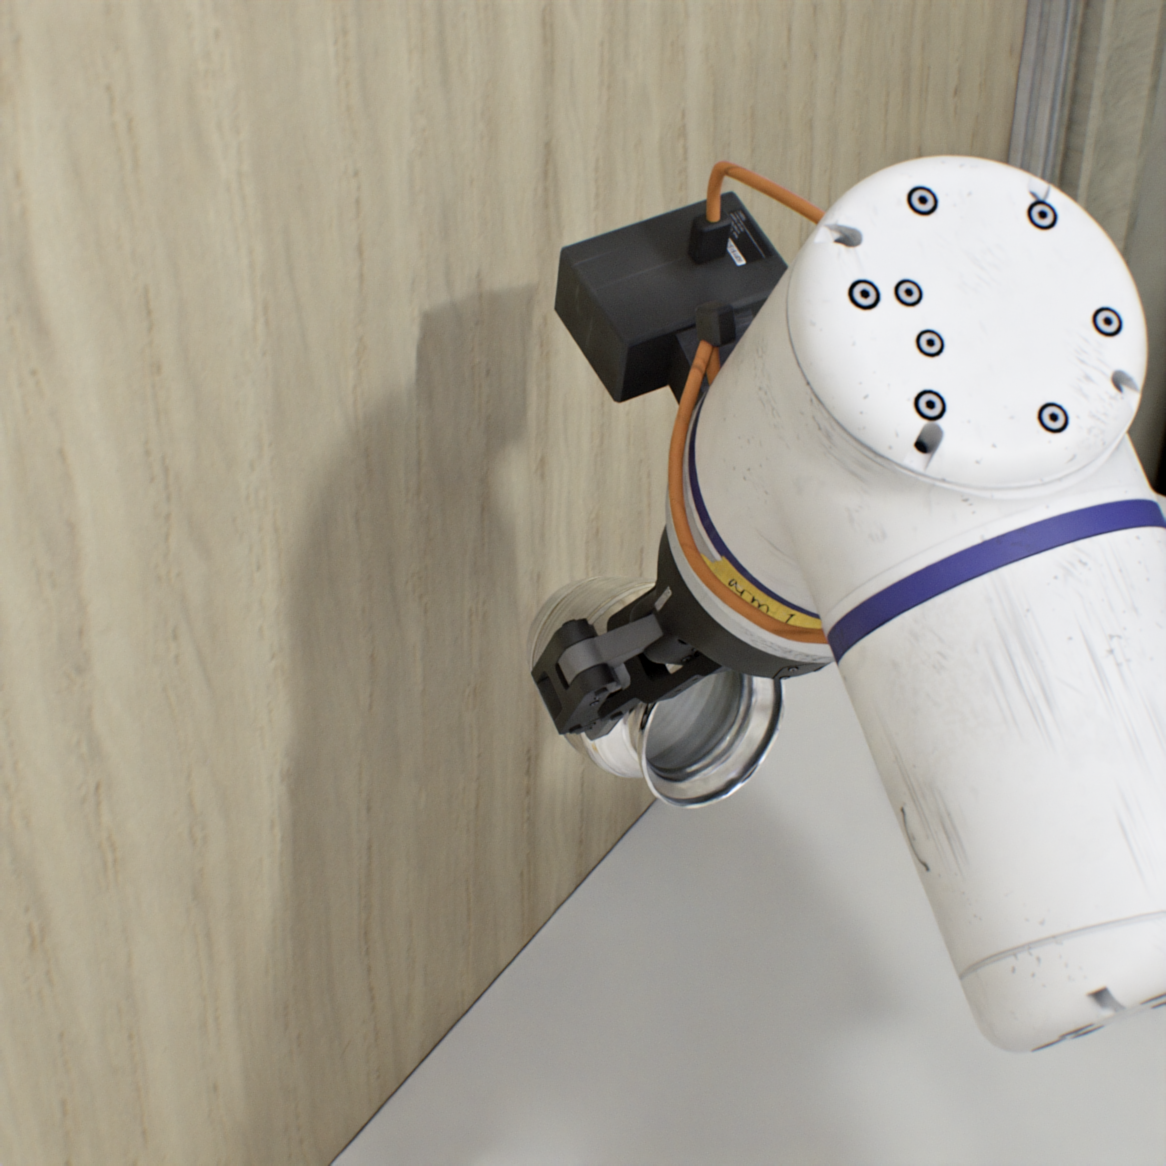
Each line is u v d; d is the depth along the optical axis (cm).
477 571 114.4
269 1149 118.4
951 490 75.3
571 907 135.7
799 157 126.0
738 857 138.3
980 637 75.2
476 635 116.5
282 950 112.4
